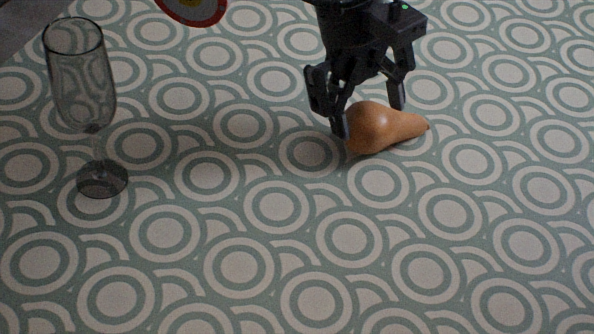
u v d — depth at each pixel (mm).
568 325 751
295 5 1024
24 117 842
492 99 948
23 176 790
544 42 1032
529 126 925
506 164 880
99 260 736
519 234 816
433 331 729
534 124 928
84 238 750
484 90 957
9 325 684
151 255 746
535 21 1059
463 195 842
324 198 817
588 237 825
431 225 810
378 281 757
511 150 895
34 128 833
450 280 768
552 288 777
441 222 814
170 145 840
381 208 817
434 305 747
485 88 960
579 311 763
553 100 959
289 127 878
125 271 732
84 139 831
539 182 868
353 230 794
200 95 895
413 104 927
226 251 759
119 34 946
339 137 820
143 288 722
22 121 838
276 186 820
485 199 842
